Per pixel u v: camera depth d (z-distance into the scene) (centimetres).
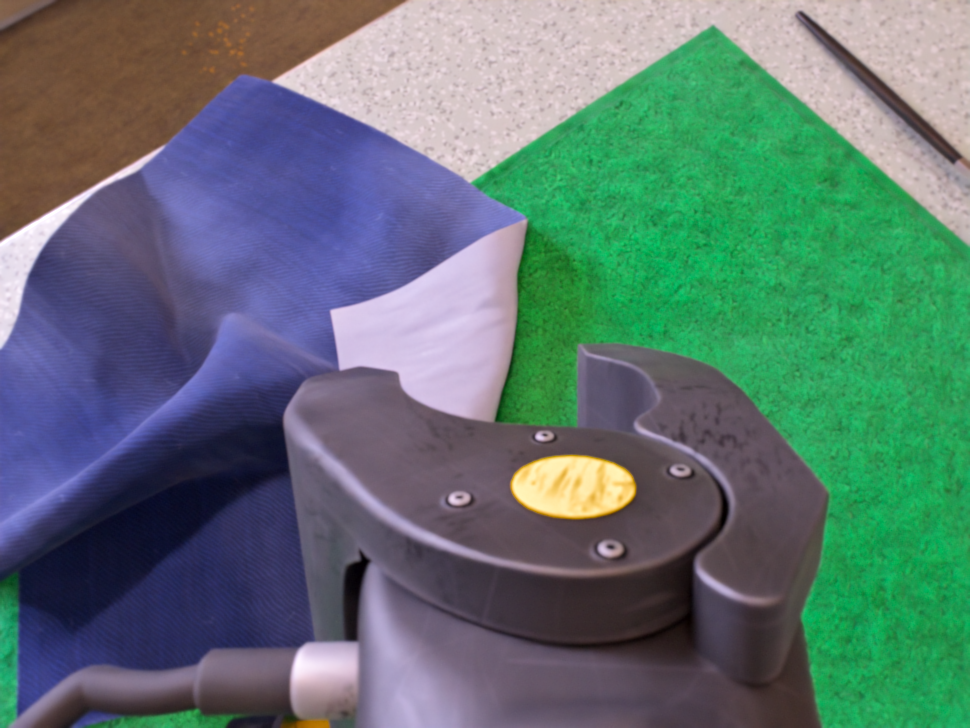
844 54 40.7
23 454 33.8
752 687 8.7
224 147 39.9
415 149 39.9
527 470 11.2
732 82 40.5
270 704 11.0
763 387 34.2
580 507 10.2
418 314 34.7
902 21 42.3
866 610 30.7
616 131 39.5
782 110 39.8
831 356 34.7
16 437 34.2
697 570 8.8
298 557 31.4
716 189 38.1
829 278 36.1
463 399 32.4
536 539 9.5
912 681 29.7
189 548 31.9
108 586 31.5
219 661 11.3
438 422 13.1
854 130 39.7
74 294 33.0
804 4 42.9
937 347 34.7
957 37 41.8
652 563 9.0
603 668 8.9
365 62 42.1
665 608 9.3
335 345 35.3
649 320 35.6
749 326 35.3
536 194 38.2
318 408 14.3
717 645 8.7
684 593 9.4
